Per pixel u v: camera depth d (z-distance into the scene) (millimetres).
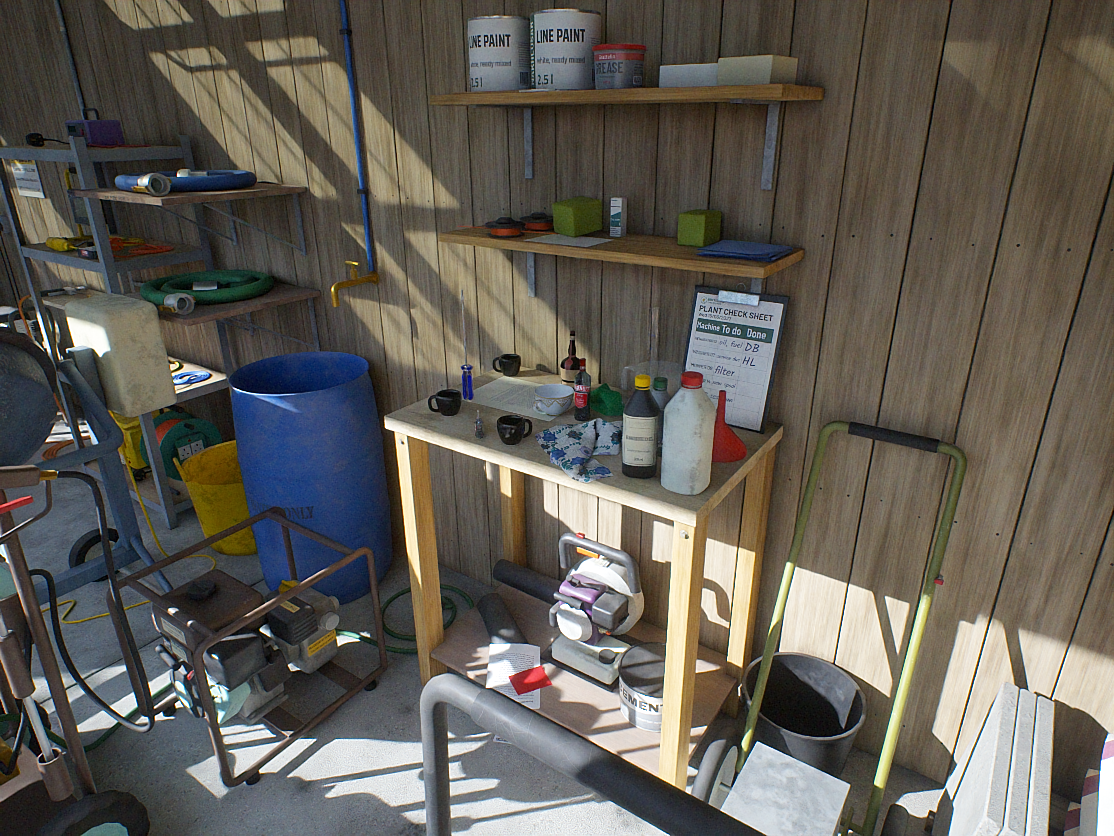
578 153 1802
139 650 2277
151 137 2877
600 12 1653
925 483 1573
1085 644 1493
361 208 2314
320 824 1710
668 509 1374
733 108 1552
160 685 2135
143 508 2592
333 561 2380
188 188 2224
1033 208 1307
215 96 2559
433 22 1925
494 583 2538
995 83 1280
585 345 1979
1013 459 1459
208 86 2564
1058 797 1608
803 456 1717
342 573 2412
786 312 1609
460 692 675
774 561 1856
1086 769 1573
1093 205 1257
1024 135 1281
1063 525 1444
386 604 2465
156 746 1926
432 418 1765
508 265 2044
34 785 1620
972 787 1423
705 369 1728
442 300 2238
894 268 1472
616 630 2003
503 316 2116
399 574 2652
